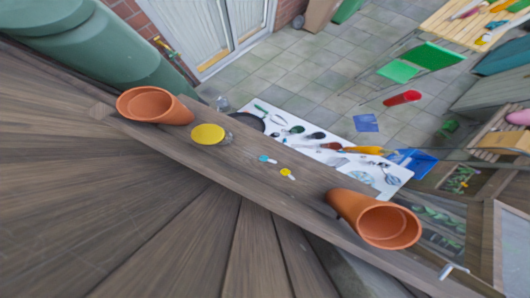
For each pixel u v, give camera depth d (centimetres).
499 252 36.4
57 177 12.1
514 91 125.9
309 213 21.1
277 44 178.4
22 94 24.7
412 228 18.1
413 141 157.8
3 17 39.2
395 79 121.4
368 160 68.4
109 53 55.0
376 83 170.2
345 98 166.2
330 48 178.3
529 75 126.1
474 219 43.6
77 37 46.7
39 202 9.7
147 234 11.2
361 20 186.6
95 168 15.5
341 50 177.9
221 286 10.1
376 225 20.9
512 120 115.2
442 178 122.3
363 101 165.8
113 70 62.2
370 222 21.8
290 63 173.8
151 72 71.8
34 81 35.8
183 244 11.7
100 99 52.5
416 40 181.9
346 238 18.0
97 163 16.4
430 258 39.1
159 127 29.6
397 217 19.8
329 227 19.1
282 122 71.0
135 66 64.8
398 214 19.6
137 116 21.6
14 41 57.4
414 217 17.7
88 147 18.8
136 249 9.8
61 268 7.2
